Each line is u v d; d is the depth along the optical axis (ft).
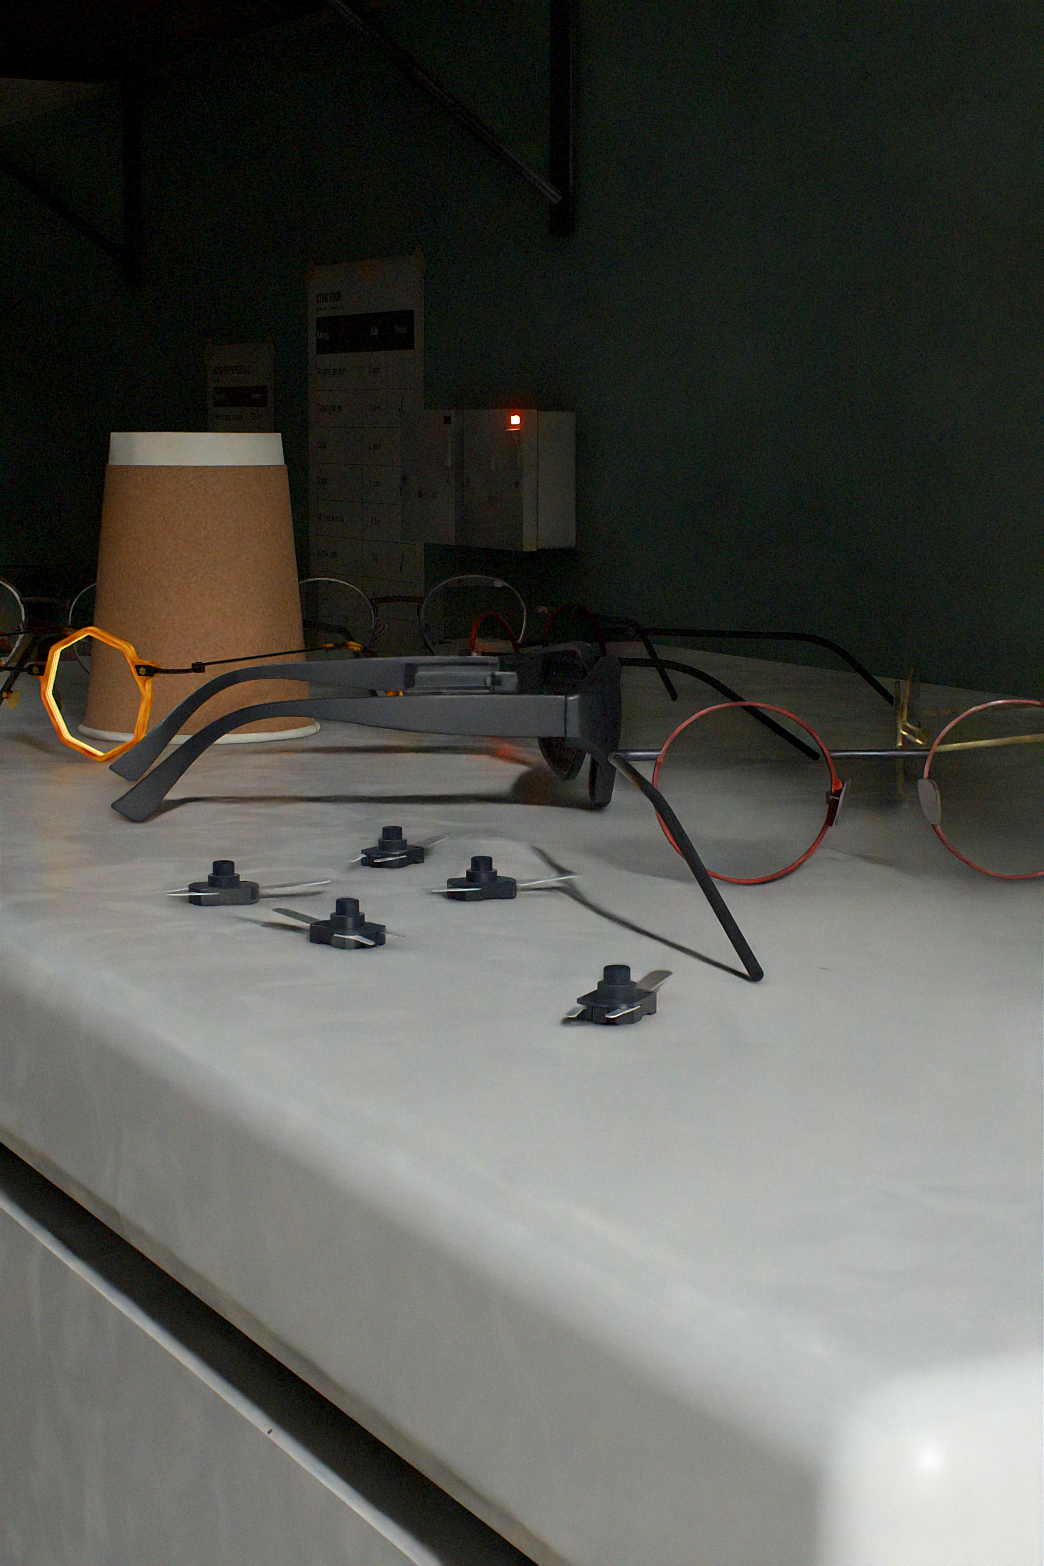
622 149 5.648
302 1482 1.730
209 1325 1.985
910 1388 1.177
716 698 4.048
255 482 3.478
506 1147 1.541
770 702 3.992
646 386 5.611
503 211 6.131
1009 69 4.514
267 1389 1.854
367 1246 1.586
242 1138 1.753
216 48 7.606
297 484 7.250
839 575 5.027
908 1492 1.152
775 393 5.186
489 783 3.091
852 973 2.031
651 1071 1.723
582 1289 1.369
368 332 6.801
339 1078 1.712
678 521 5.526
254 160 7.399
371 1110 1.645
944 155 4.682
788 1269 1.321
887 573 4.893
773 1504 1.205
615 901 2.333
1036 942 2.154
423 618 4.351
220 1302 1.819
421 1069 1.726
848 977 2.016
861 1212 1.416
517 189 6.066
